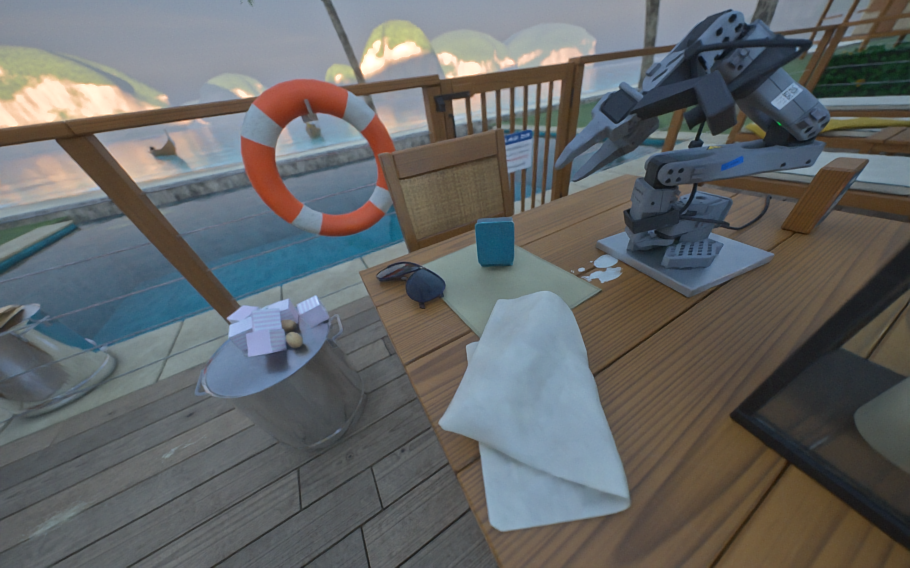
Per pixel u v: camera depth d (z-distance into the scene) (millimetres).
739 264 346
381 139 1139
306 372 788
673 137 2457
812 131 257
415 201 803
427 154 762
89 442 1109
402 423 1015
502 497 190
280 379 738
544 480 195
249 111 917
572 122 1771
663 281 351
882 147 1661
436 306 373
